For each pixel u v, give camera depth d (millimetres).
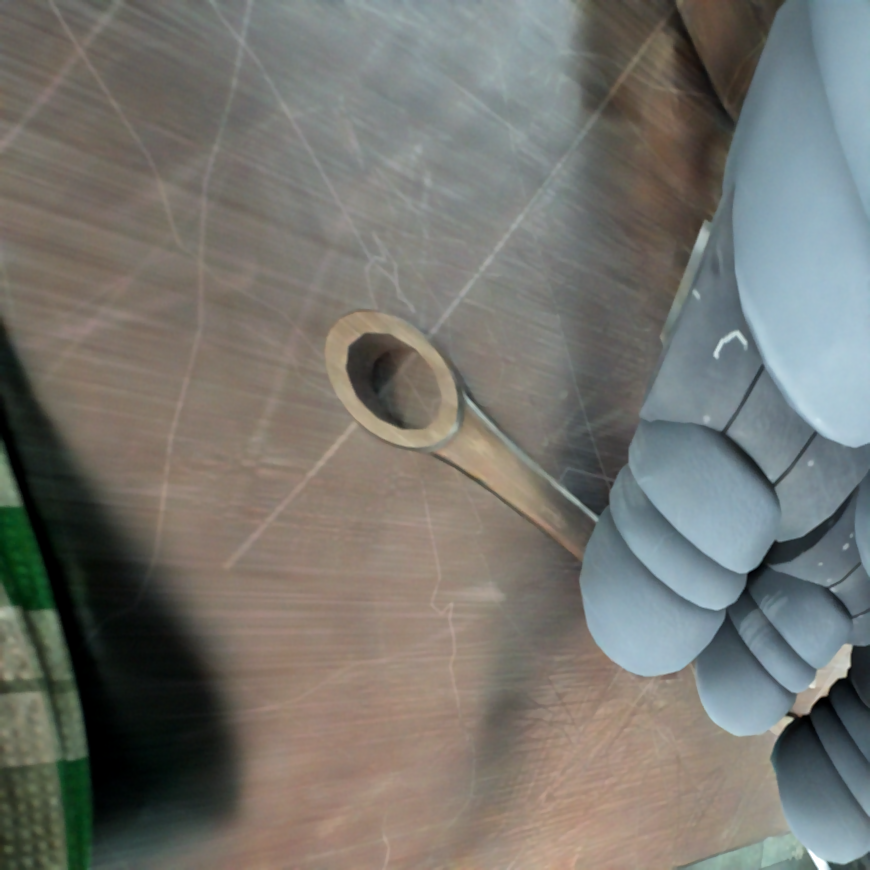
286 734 87
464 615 95
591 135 87
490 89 79
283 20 69
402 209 77
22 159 62
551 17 81
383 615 89
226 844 87
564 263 89
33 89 61
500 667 101
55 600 71
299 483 79
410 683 94
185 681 79
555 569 101
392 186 76
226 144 69
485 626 97
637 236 94
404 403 83
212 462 75
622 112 89
